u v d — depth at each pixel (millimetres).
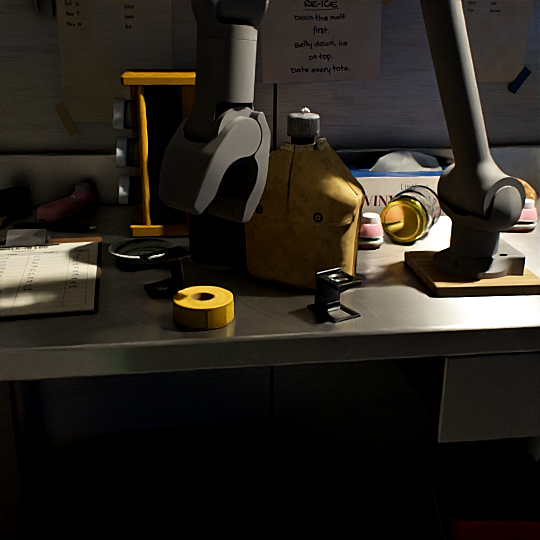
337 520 1458
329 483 1574
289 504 1267
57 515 1243
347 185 870
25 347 756
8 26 1233
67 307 848
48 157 1289
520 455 1383
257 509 1259
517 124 1420
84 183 1282
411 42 1337
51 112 1289
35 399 1474
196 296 833
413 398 1602
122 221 1233
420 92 1371
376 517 1468
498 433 883
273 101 1338
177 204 751
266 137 775
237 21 736
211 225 976
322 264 897
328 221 873
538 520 1193
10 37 1239
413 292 917
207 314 792
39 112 1286
